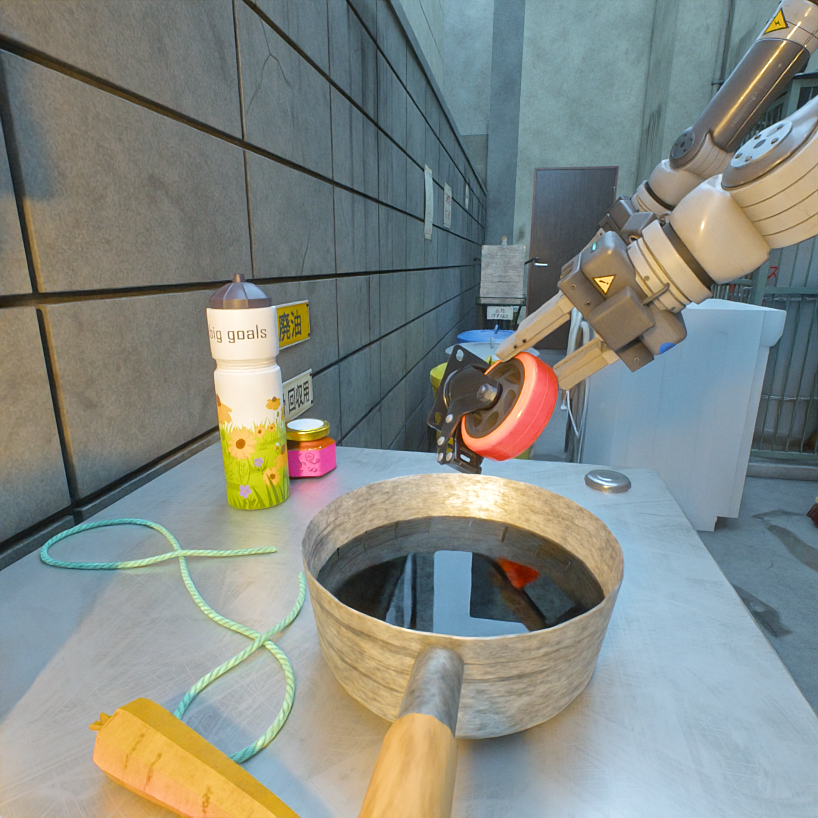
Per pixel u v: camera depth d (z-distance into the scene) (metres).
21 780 0.248
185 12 0.639
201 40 0.673
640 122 5.653
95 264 0.525
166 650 0.331
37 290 0.470
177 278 0.652
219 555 0.433
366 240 1.447
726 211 0.351
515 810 0.235
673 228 0.375
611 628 0.353
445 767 0.162
